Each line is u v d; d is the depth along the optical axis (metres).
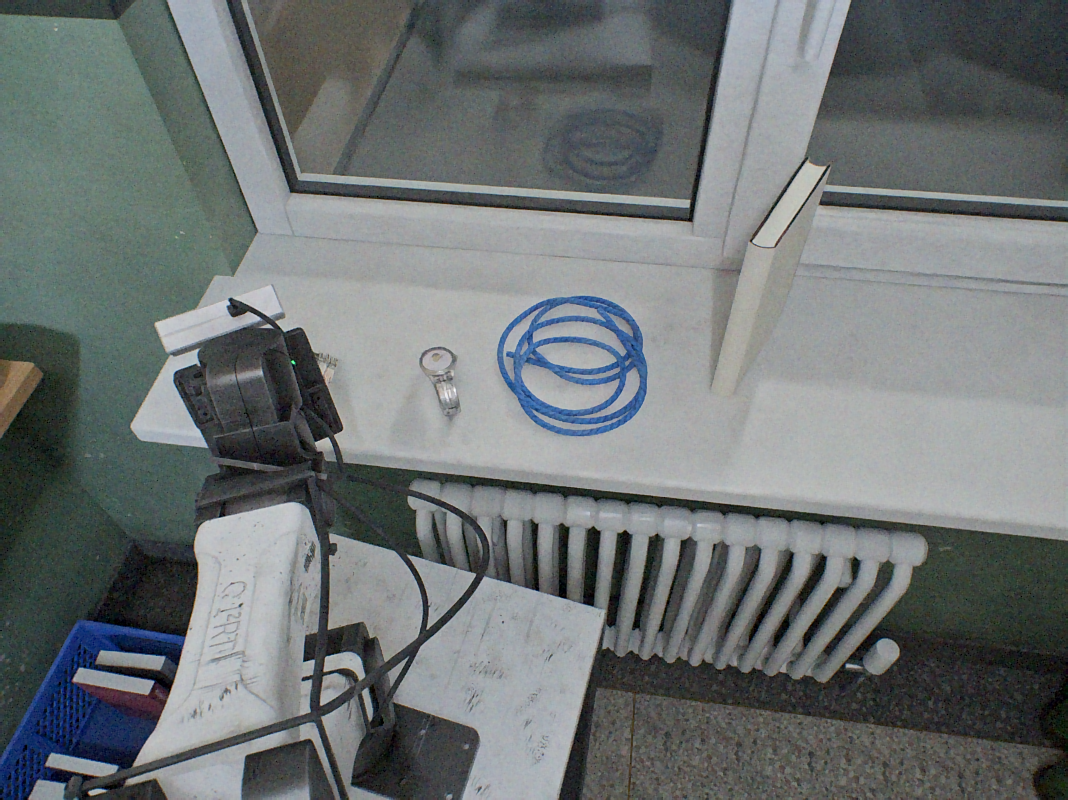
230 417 0.502
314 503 0.441
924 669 1.601
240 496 0.471
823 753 1.506
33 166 0.885
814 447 0.810
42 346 1.170
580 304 0.936
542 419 0.839
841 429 0.823
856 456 0.802
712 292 0.953
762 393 0.855
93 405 1.287
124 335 1.119
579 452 0.812
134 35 0.752
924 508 0.764
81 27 0.737
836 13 0.691
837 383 0.861
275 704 0.335
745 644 1.461
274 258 1.007
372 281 0.977
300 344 0.648
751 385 0.862
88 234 0.962
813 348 0.894
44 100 0.810
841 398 0.848
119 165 0.866
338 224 1.003
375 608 0.728
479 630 0.713
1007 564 1.289
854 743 1.516
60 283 1.045
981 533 1.225
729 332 0.778
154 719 1.548
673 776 1.486
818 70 0.734
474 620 0.719
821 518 1.255
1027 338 0.897
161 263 0.986
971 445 0.807
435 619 0.720
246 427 0.508
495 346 0.905
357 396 0.864
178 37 0.823
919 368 0.872
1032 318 0.916
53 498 1.463
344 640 0.555
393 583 0.743
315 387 0.661
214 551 0.429
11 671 1.399
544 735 0.656
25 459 1.384
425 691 0.680
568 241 0.972
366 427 0.837
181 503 1.540
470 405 0.853
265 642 0.366
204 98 0.883
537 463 0.804
